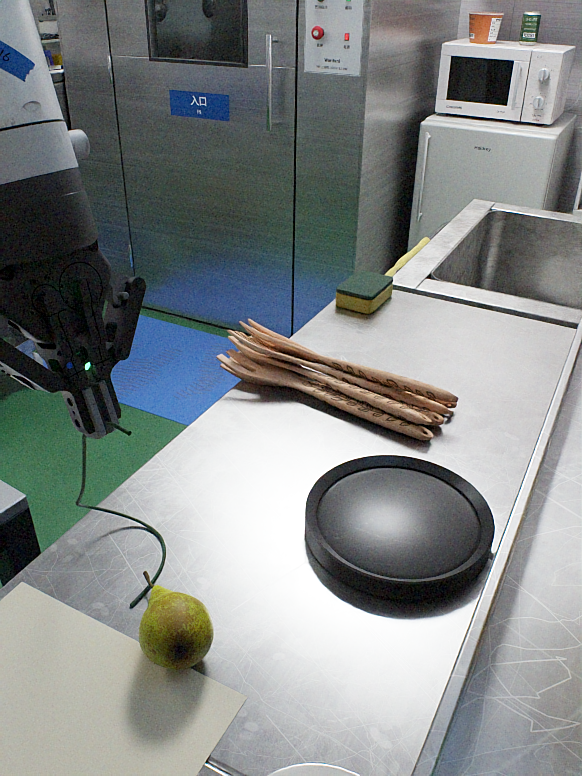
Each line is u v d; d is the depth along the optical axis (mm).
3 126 365
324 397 832
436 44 2608
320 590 591
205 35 2977
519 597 181
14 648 533
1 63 357
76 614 563
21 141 371
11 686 504
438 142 2513
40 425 2262
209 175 2549
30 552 751
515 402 855
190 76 2390
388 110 2334
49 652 531
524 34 2443
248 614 568
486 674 161
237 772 454
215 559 621
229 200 2560
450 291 1150
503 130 2398
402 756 464
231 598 582
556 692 157
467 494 677
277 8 2131
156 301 2987
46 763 454
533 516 208
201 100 2414
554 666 163
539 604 179
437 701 501
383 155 2404
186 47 2885
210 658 530
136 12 2369
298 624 560
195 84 2396
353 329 1022
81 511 1907
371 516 650
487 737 147
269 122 2268
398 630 556
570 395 269
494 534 653
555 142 2333
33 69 373
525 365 937
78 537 642
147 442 2191
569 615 176
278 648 539
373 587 580
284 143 2343
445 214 2631
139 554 624
